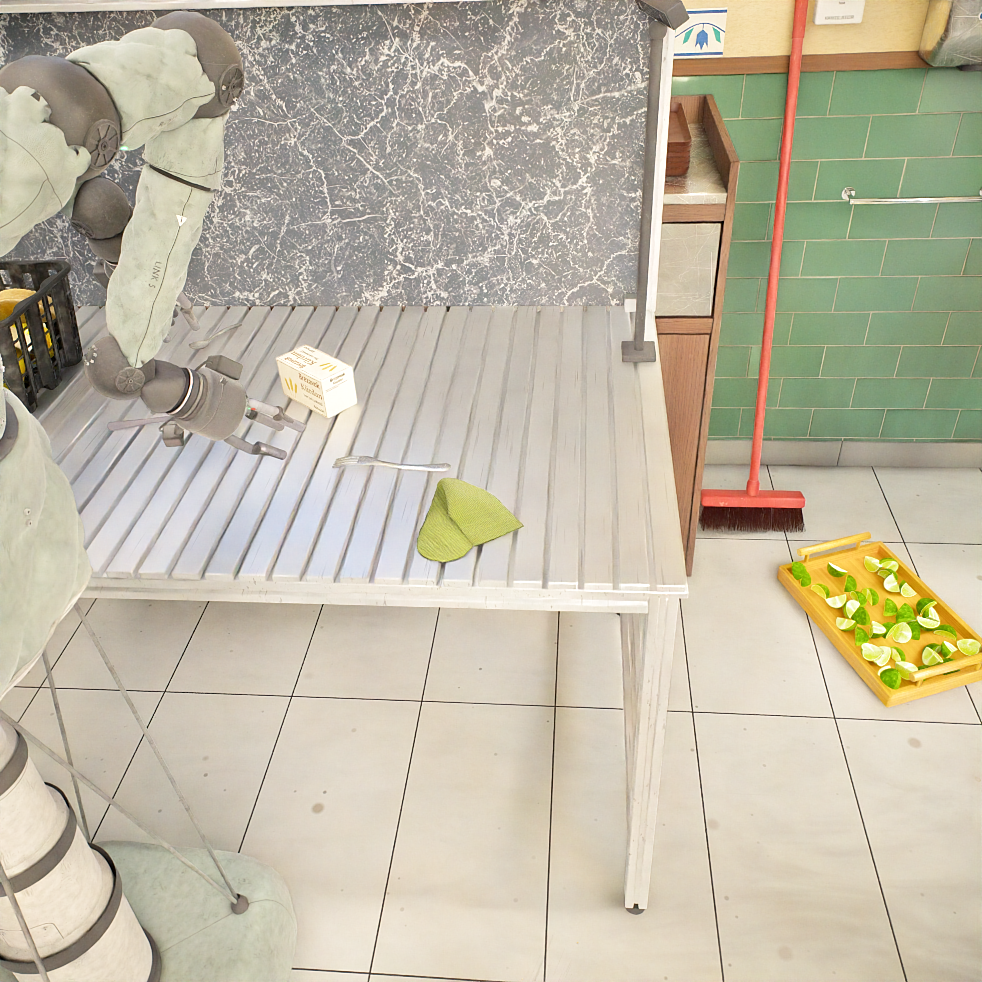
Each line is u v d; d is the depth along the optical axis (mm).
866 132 2159
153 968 1406
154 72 848
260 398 1580
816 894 1670
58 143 760
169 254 1012
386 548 1242
